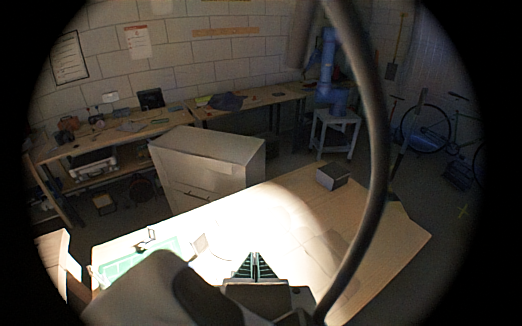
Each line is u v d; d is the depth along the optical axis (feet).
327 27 5.863
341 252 2.288
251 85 8.392
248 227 2.629
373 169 0.197
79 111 5.758
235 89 8.127
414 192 6.535
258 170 4.597
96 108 5.726
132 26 5.409
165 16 5.721
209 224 2.693
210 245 2.420
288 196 3.096
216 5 6.253
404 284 4.087
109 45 5.358
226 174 4.098
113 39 5.335
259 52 7.842
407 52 8.751
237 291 0.399
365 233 0.220
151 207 6.324
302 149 9.041
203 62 7.014
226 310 0.224
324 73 6.522
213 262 2.248
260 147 4.396
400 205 5.466
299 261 2.224
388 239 2.395
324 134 7.217
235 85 8.043
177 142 4.602
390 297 3.898
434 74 8.155
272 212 2.829
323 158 8.405
